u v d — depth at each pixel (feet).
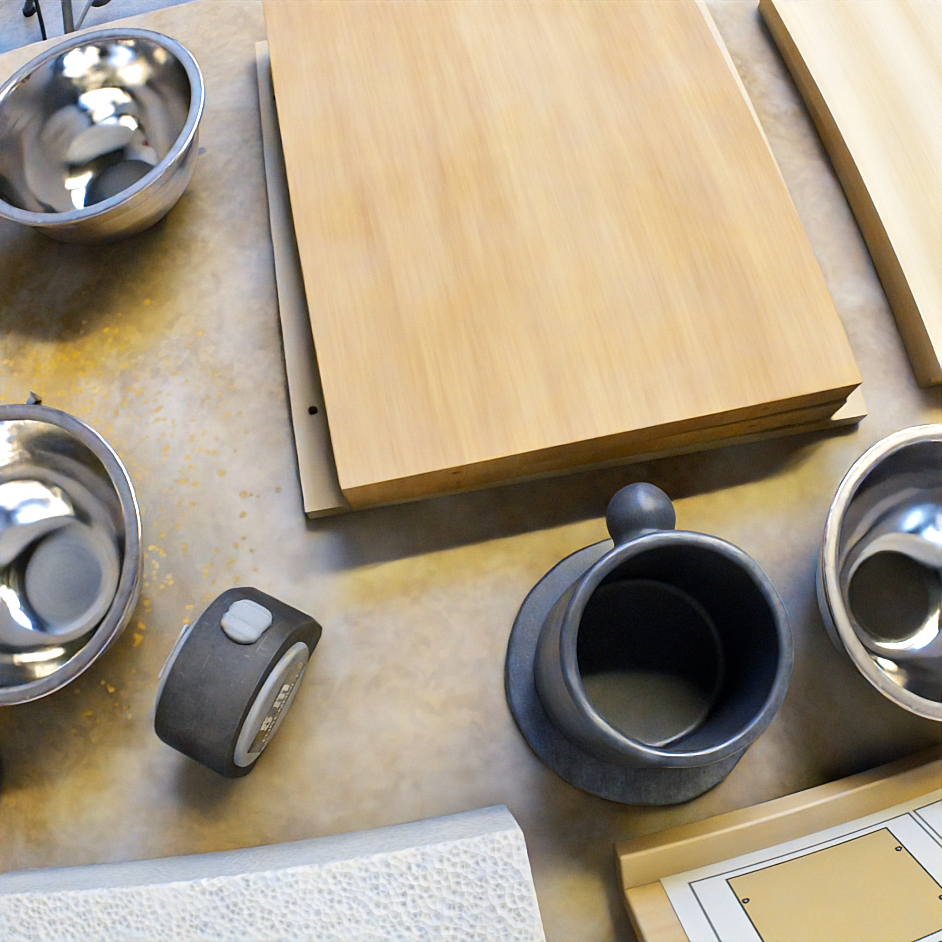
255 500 1.278
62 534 1.257
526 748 1.176
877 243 1.373
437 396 1.158
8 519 1.230
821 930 0.896
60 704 1.185
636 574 1.191
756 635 1.027
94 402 1.322
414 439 1.141
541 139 1.283
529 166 1.268
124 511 1.053
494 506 1.277
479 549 1.258
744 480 1.290
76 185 1.435
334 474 1.250
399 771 1.166
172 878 0.855
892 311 1.378
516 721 1.187
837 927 0.893
